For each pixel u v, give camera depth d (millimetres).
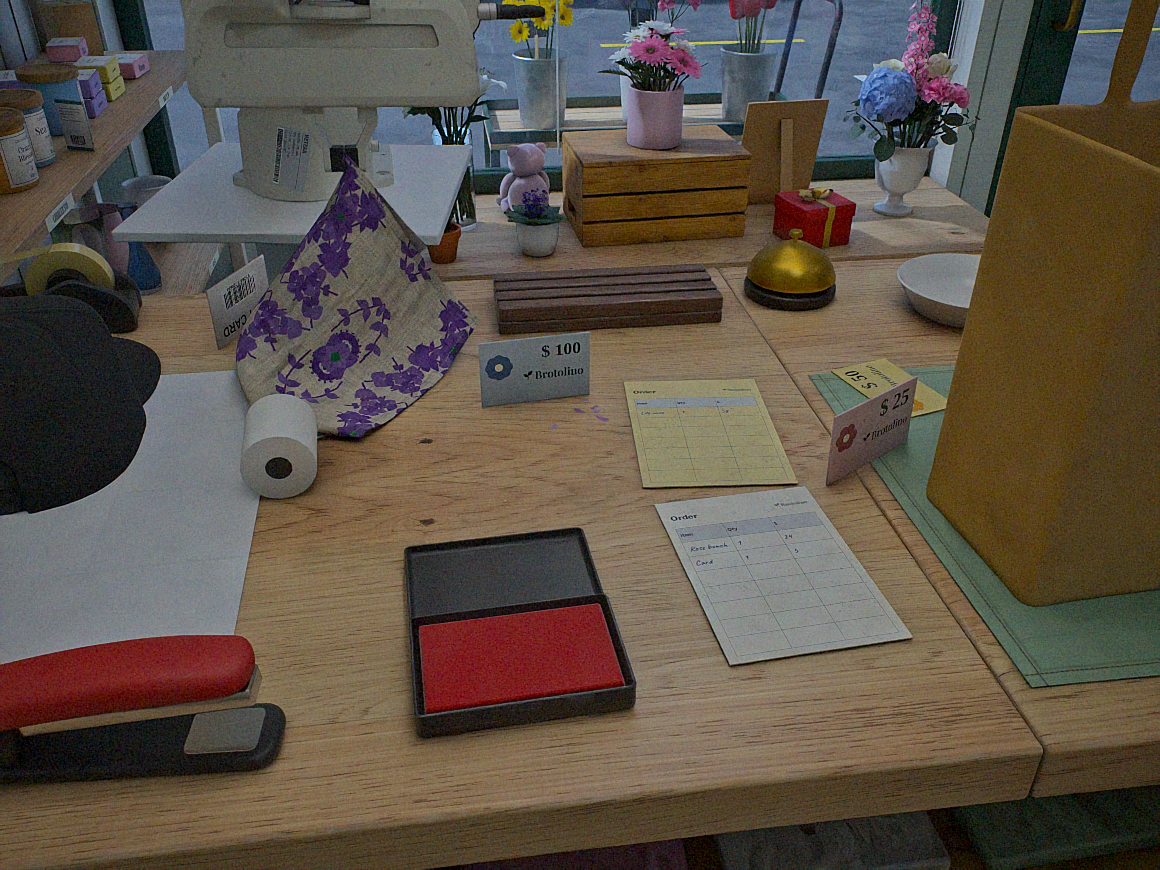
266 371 742
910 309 913
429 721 475
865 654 532
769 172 2544
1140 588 572
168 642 455
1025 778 488
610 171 2251
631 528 627
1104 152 467
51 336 665
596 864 740
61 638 540
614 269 926
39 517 634
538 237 2239
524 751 476
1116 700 506
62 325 680
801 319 894
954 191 2734
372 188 740
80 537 616
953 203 2612
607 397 771
